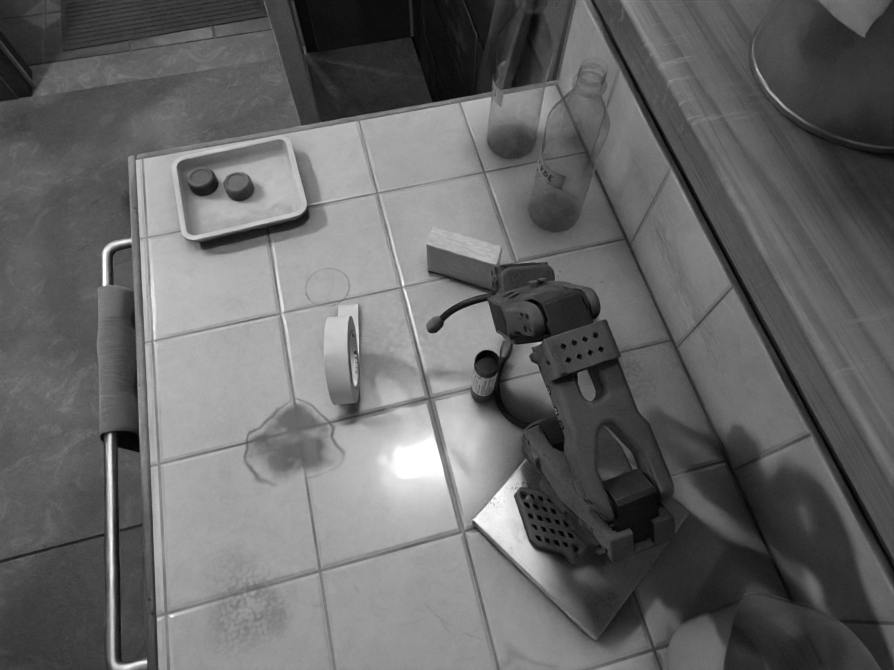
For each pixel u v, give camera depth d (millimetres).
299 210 749
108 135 1917
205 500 619
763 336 543
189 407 661
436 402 668
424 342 699
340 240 757
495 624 574
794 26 248
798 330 228
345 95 2011
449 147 825
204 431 649
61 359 1590
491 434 654
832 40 235
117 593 619
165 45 2096
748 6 298
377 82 2039
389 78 2048
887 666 482
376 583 588
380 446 646
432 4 1663
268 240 755
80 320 1639
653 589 590
